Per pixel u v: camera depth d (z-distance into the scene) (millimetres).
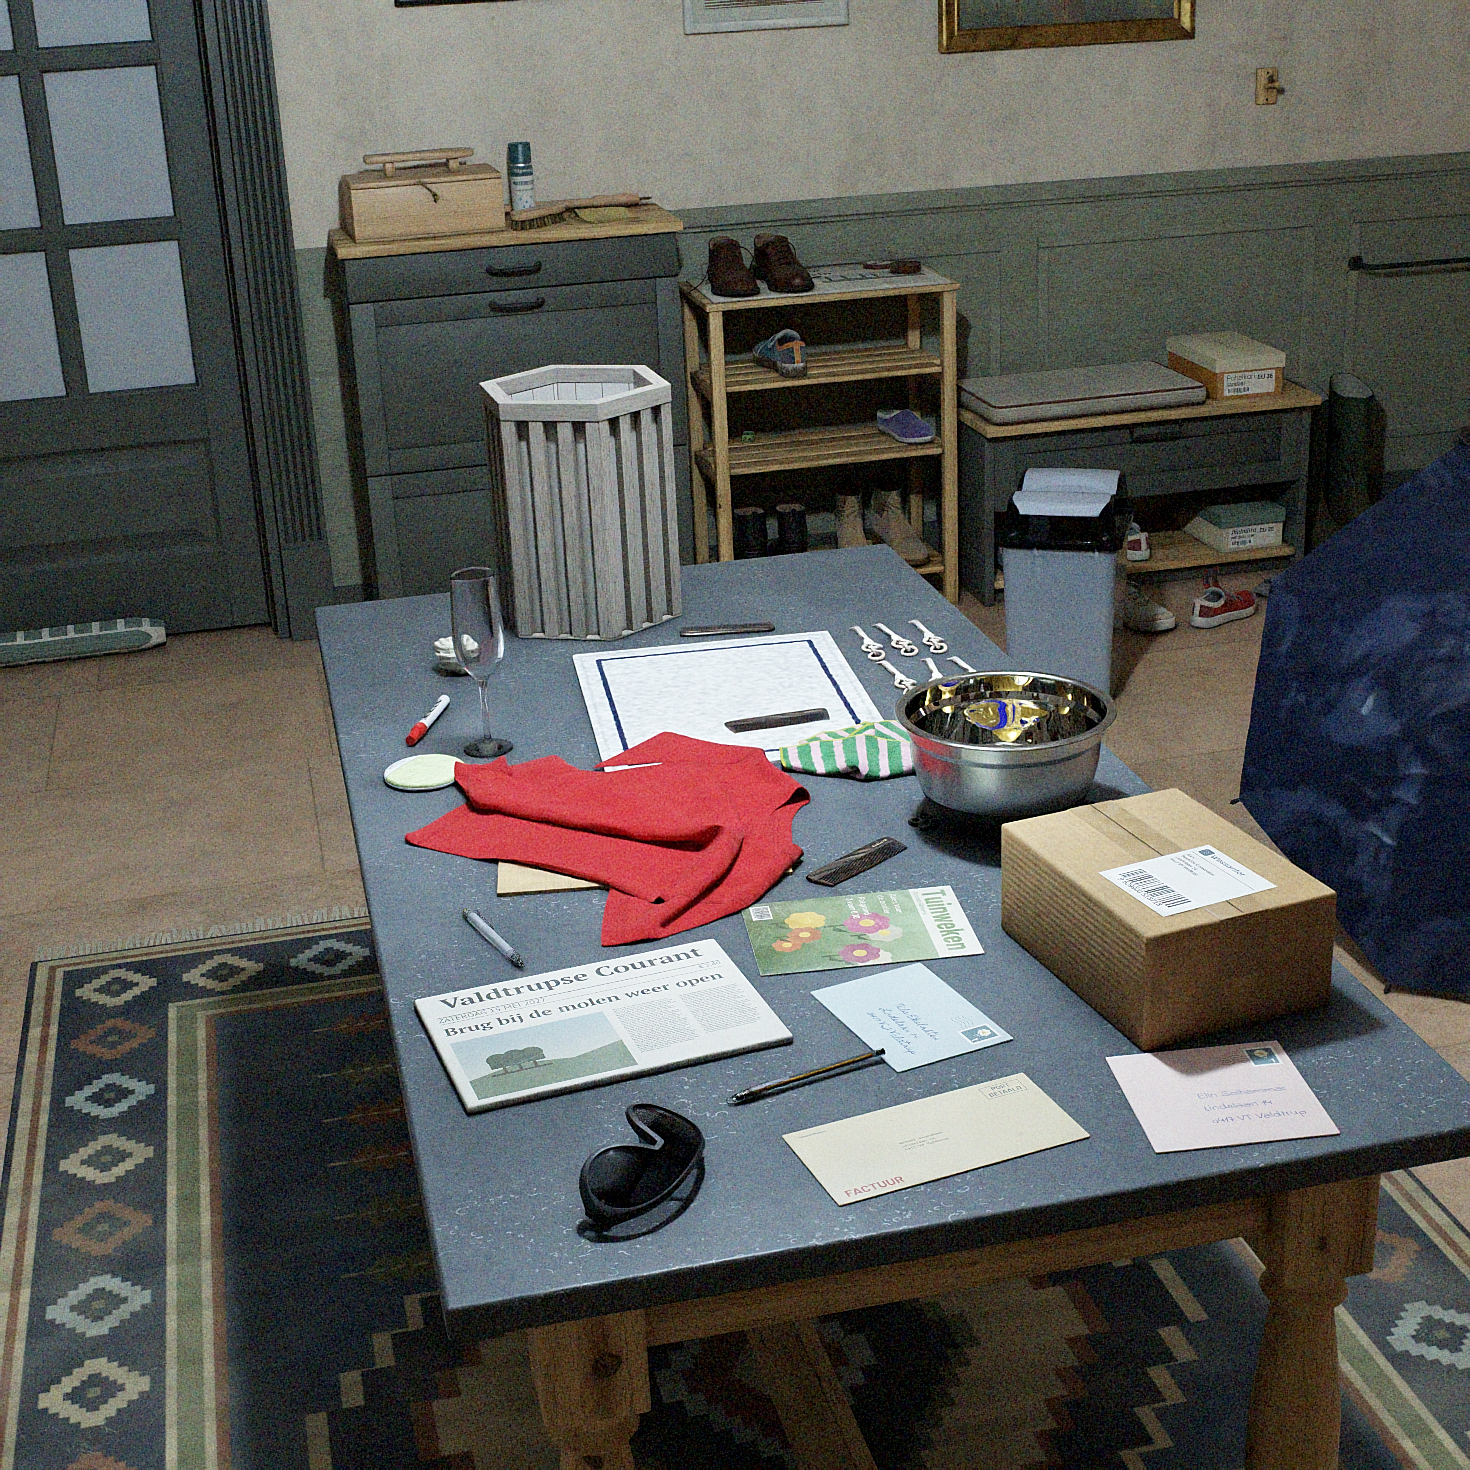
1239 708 4704
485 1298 1569
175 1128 3278
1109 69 5402
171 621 5455
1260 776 3664
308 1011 3605
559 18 5057
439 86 5049
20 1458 2589
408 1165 3158
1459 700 3455
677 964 2021
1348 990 1934
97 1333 2813
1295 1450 1901
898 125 5330
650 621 2954
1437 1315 2727
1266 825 3647
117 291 5164
